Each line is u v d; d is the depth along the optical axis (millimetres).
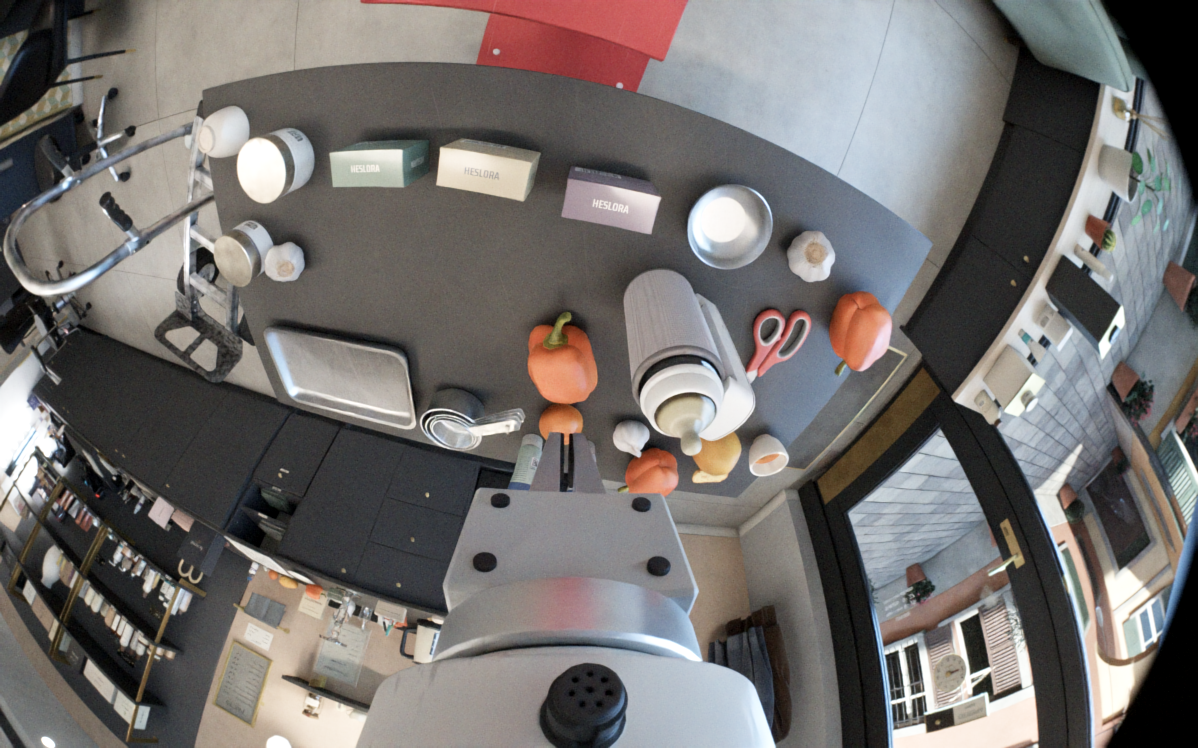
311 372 526
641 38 267
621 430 496
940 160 682
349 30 716
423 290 413
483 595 74
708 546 2223
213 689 953
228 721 865
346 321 455
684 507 2186
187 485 1330
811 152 833
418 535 1535
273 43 704
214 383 1878
